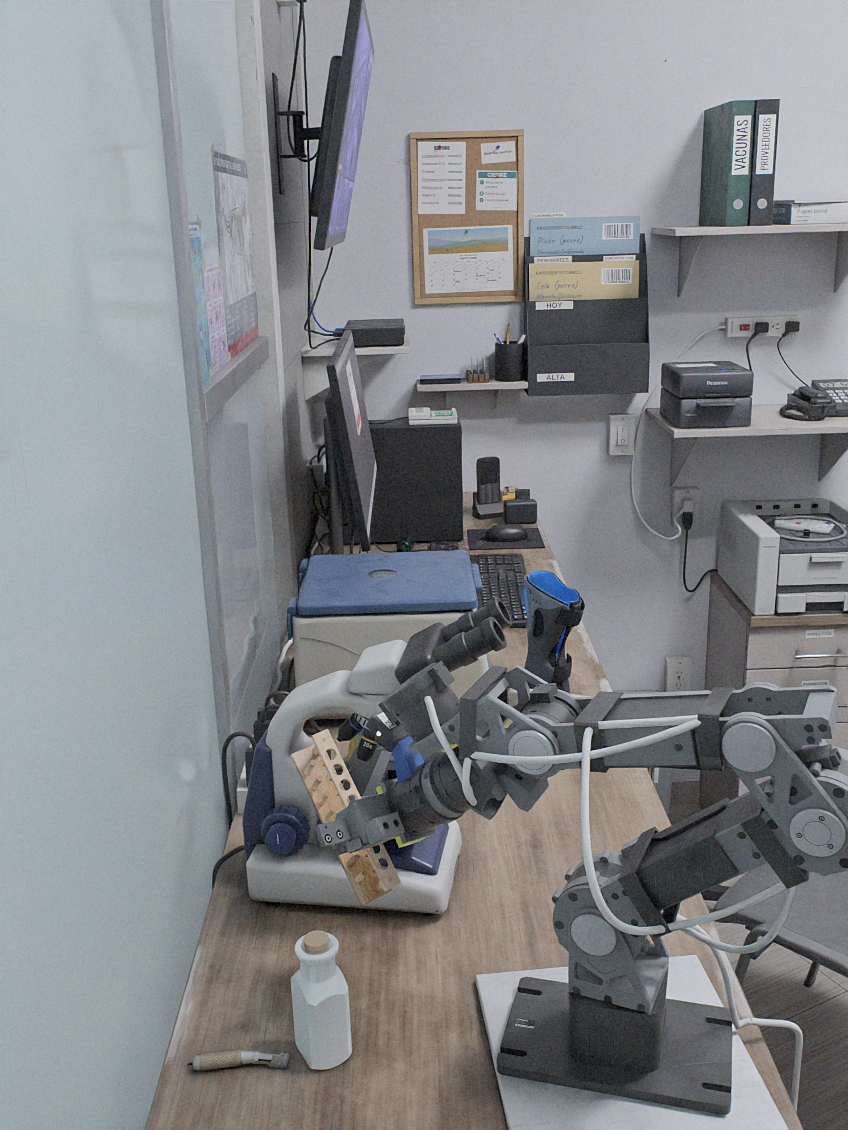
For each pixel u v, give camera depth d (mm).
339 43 2823
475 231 2958
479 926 1241
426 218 2947
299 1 2425
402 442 2607
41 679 828
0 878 736
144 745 1129
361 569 1820
